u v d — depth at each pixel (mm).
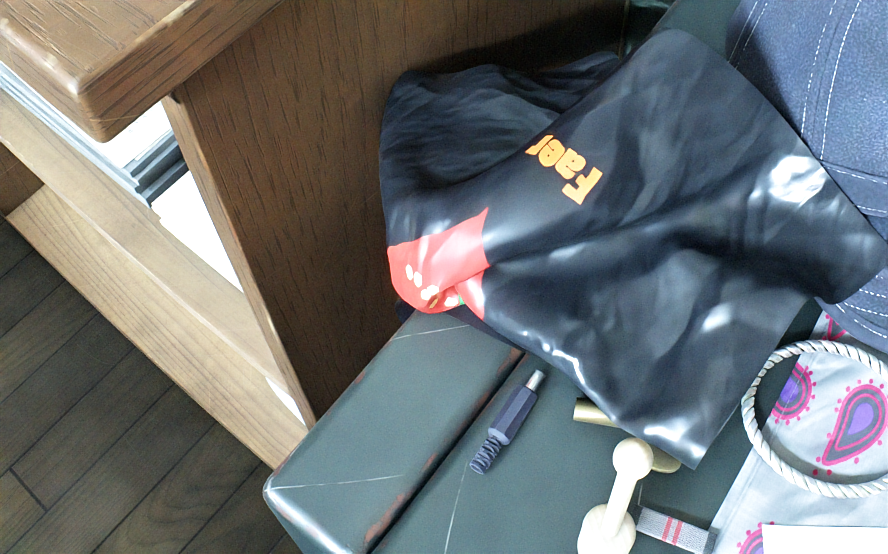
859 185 390
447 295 396
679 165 380
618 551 300
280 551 966
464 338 390
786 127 397
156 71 308
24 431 1061
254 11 340
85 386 1108
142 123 731
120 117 302
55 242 1142
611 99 382
